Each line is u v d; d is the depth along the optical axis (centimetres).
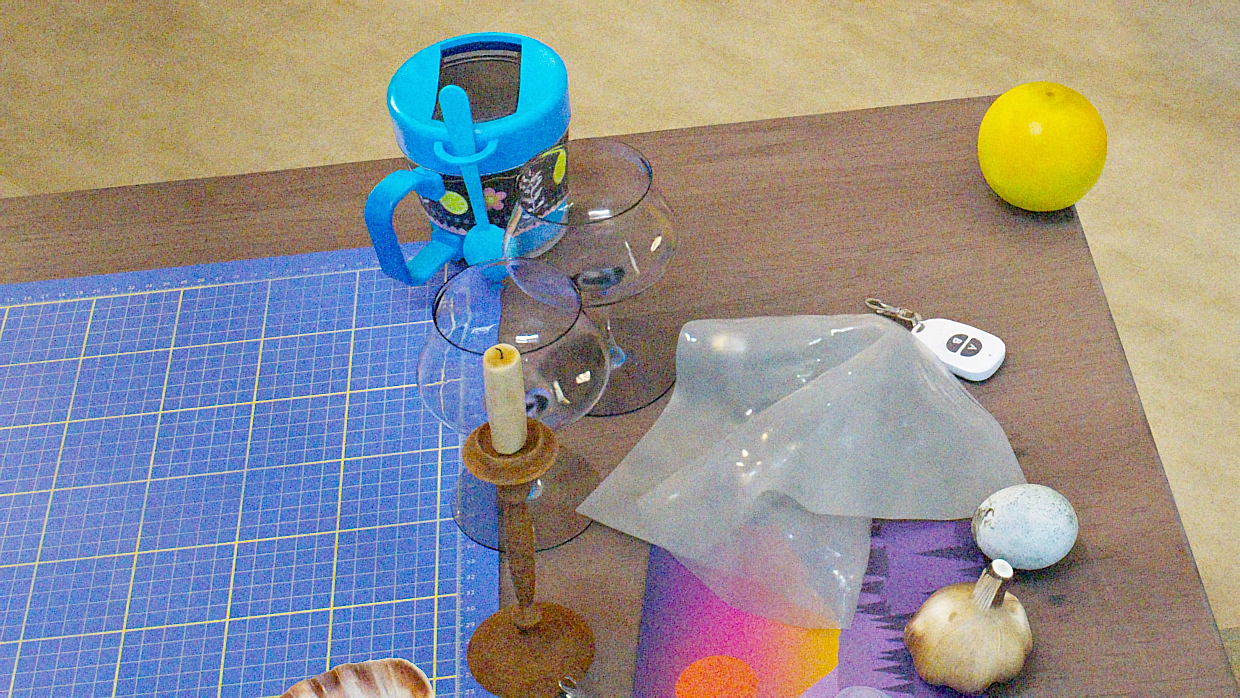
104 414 109.1
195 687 94.6
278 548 101.8
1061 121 120.9
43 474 105.3
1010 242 122.4
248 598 99.1
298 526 103.0
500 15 273.3
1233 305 228.7
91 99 257.0
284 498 104.6
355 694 92.5
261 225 122.7
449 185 114.9
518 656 95.4
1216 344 223.6
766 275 119.8
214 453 107.0
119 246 120.8
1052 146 120.4
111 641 96.6
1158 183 246.0
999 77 263.1
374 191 111.6
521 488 90.5
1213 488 206.5
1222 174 247.5
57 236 121.4
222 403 110.0
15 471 105.4
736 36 269.9
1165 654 97.8
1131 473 107.4
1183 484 206.9
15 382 110.8
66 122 253.0
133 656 95.9
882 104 258.2
